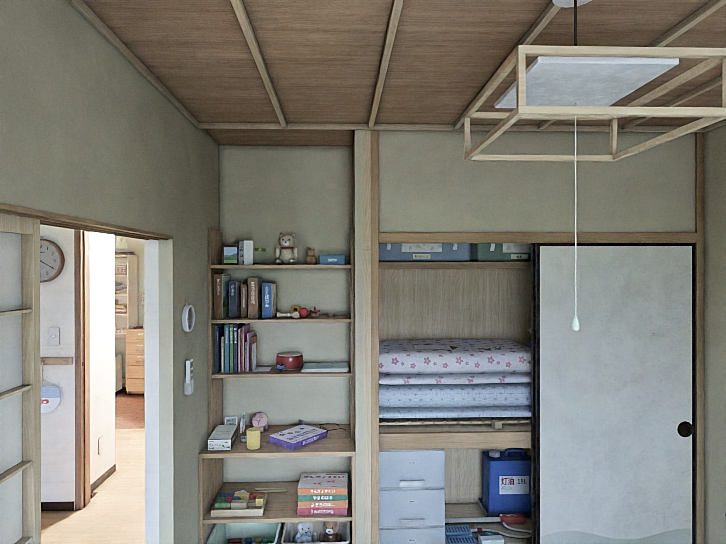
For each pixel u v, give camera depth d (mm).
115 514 3634
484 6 1520
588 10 1545
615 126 1605
